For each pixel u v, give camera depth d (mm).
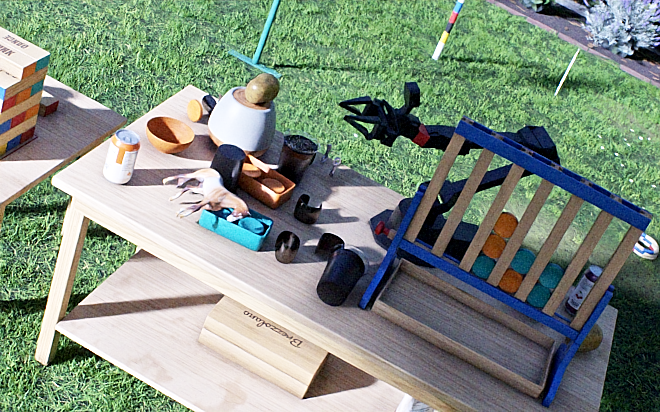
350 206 2463
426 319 2180
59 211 3014
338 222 2384
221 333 2487
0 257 2695
